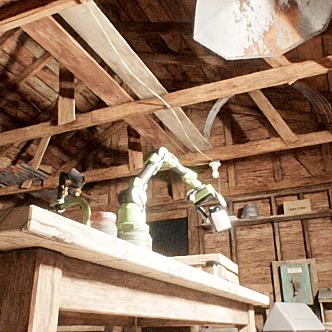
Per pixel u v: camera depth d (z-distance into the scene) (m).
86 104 6.001
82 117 3.575
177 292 1.250
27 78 5.018
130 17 4.558
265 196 5.224
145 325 2.177
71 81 3.729
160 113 3.622
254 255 5.092
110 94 3.326
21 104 5.407
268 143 4.104
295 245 4.949
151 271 1.000
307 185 5.058
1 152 5.683
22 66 5.017
